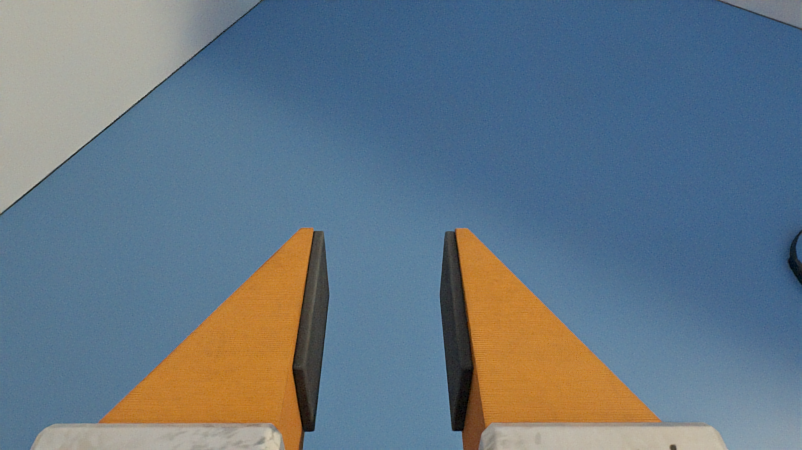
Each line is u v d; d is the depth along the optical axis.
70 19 0.550
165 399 0.078
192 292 0.535
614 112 0.639
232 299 0.094
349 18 0.734
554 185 0.589
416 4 0.745
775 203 0.570
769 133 0.617
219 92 0.671
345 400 0.479
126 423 0.073
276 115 0.649
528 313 0.092
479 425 0.080
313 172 0.605
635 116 0.635
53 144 0.600
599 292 0.524
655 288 0.525
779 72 0.664
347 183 0.597
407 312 0.519
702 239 0.551
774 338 0.497
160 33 0.646
